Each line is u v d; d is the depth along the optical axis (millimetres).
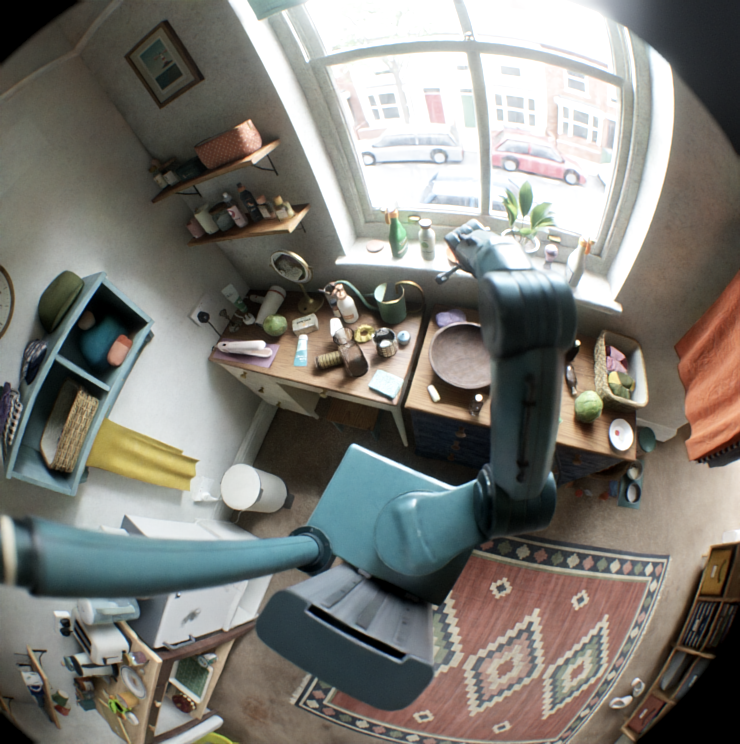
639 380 610
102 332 704
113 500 970
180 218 993
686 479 815
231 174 801
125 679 563
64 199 523
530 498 272
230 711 1020
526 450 250
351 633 339
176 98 490
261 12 229
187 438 1341
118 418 971
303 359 1136
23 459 505
